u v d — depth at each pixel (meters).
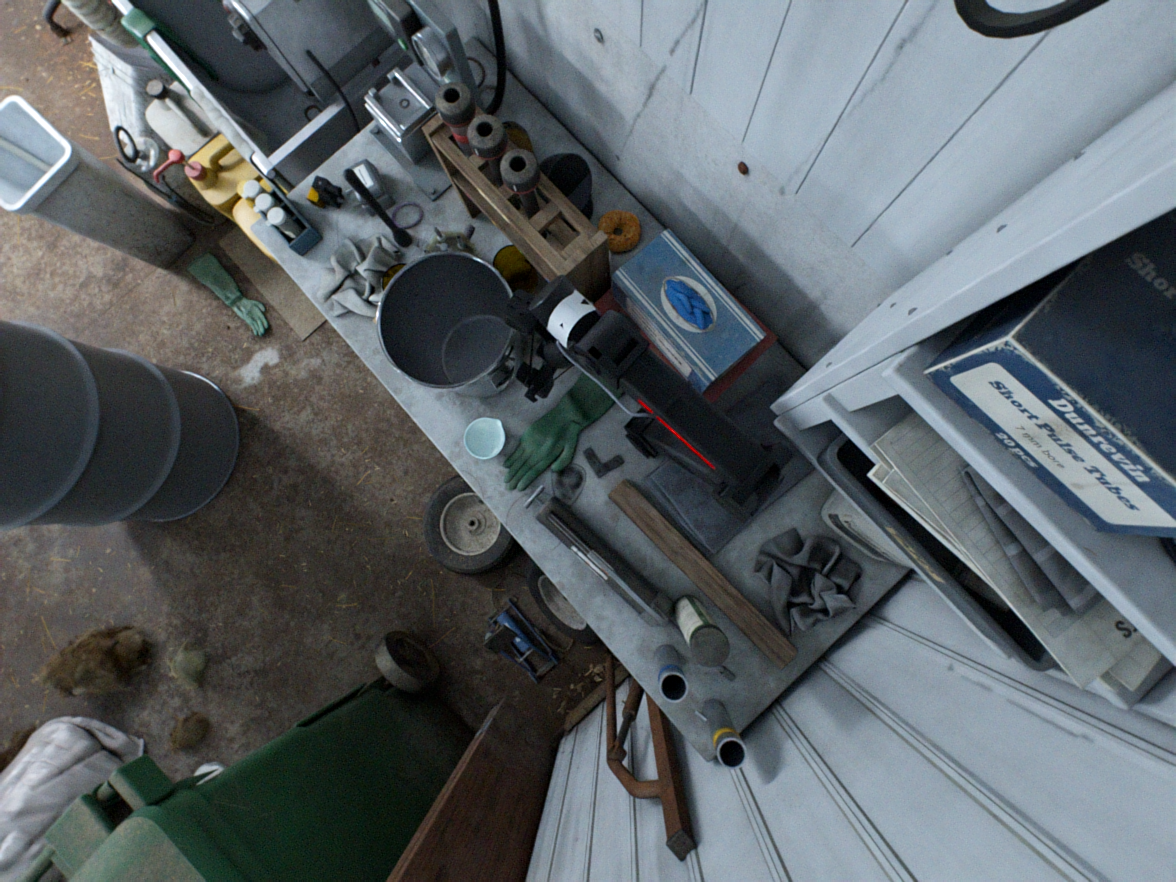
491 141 0.695
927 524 0.447
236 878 0.836
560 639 1.850
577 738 1.583
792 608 0.882
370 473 1.954
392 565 1.910
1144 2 0.299
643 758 1.129
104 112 2.190
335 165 1.049
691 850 0.752
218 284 2.060
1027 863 0.429
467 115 0.715
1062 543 0.320
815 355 0.900
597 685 1.826
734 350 0.752
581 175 0.929
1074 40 0.335
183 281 2.083
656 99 0.738
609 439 0.957
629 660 0.911
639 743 1.209
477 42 1.065
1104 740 0.458
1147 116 0.277
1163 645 0.313
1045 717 0.520
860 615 0.900
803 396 0.525
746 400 0.930
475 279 0.861
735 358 0.751
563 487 0.951
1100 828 0.411
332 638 1.891
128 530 1.975
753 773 0.798
